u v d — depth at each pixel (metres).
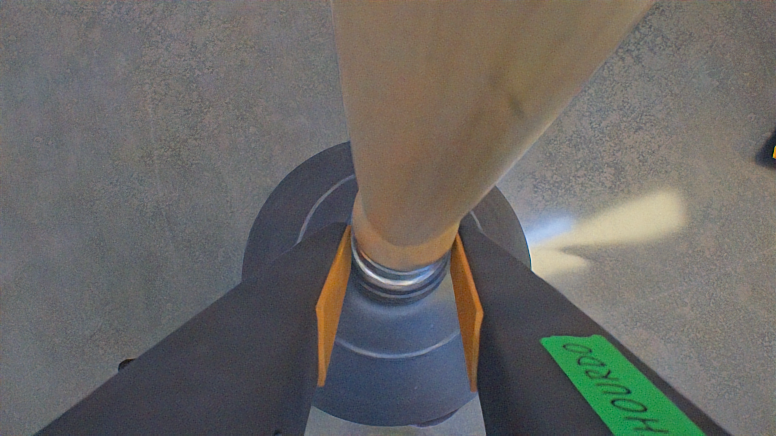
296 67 0.332
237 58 0.335
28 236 0.333
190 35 0.340
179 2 0.343
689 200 0.302
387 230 0.109
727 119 0.306
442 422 0.299
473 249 0.134
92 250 0.328
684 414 0.071
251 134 0.329
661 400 0.073
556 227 0.307
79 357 0.321
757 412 0.286
